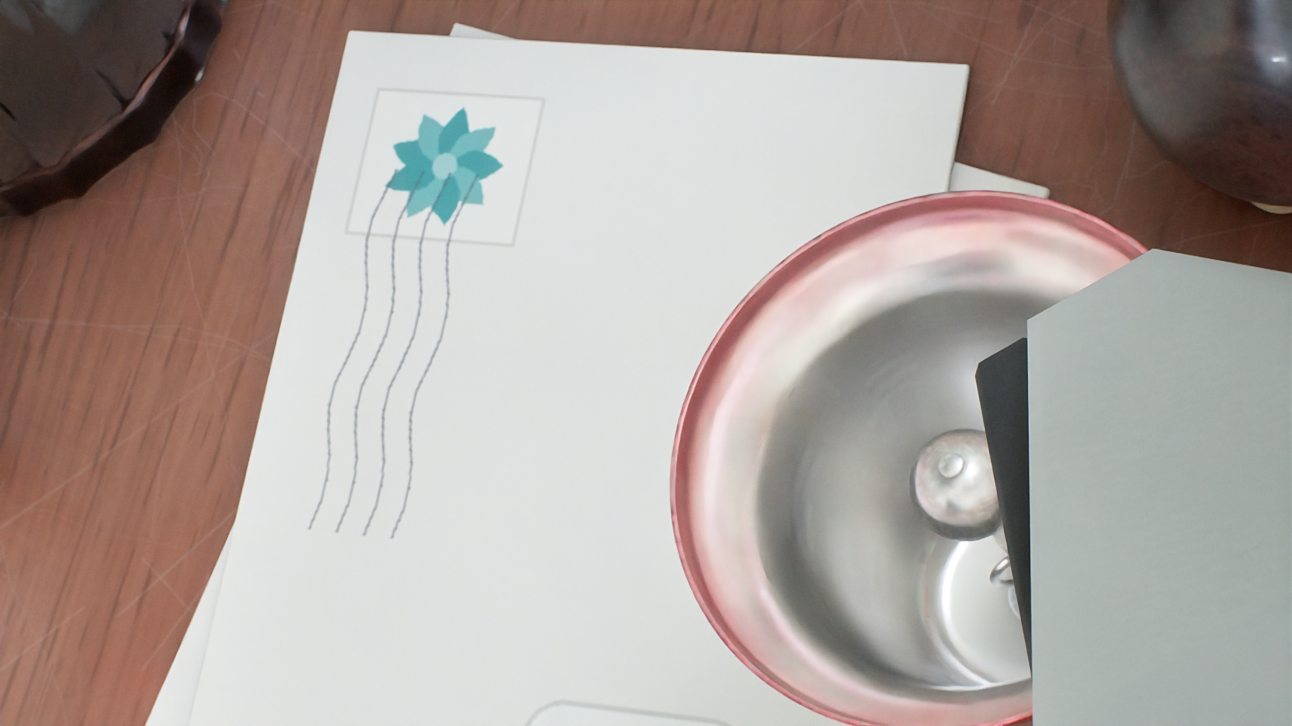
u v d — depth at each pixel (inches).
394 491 21.39
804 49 21.67
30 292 22.83
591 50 21.98
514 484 21.15
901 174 21.04
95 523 22.10
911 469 15.91
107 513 22.10
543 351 21.39
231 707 21.24
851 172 21.15
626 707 20.45
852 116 21.27
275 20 22.94
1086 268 15.94
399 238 21.96
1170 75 18.86
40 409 22.51
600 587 20.76
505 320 21.54
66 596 22.00
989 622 17.29
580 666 20.63
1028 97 21.09
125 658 21.72
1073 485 3.21
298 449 21.69
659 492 20.84
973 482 15.66
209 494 21.92
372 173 22.18
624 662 20.55
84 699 21.71
